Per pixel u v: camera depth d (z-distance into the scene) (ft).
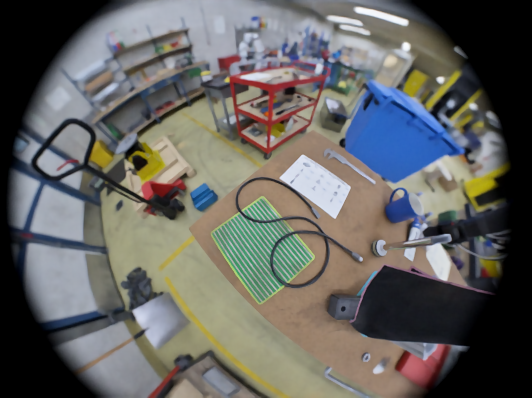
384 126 2.402
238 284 0.813
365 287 0.666
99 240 3.223
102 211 4.134
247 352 2.315
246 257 0.885
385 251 0.792
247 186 1.146
